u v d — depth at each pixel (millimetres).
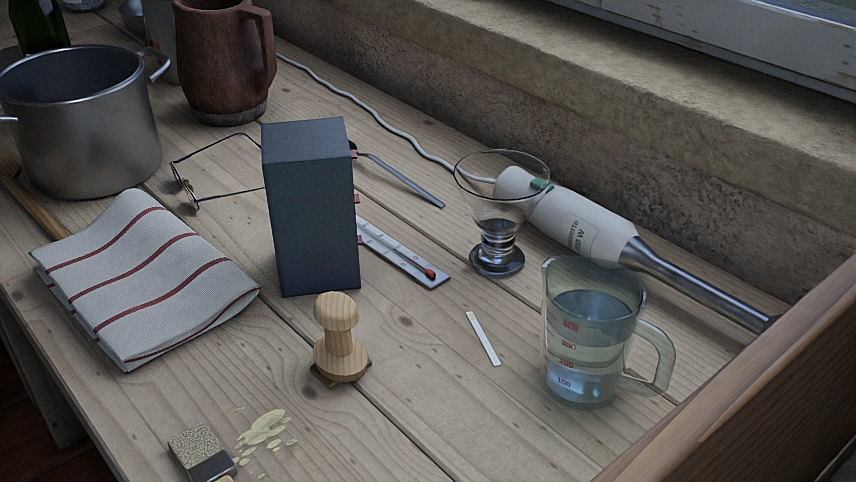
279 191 733
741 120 784
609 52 931
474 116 1112
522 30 991
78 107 892
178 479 628
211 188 987
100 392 705
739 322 732
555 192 866
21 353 1534
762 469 452
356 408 687
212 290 780
